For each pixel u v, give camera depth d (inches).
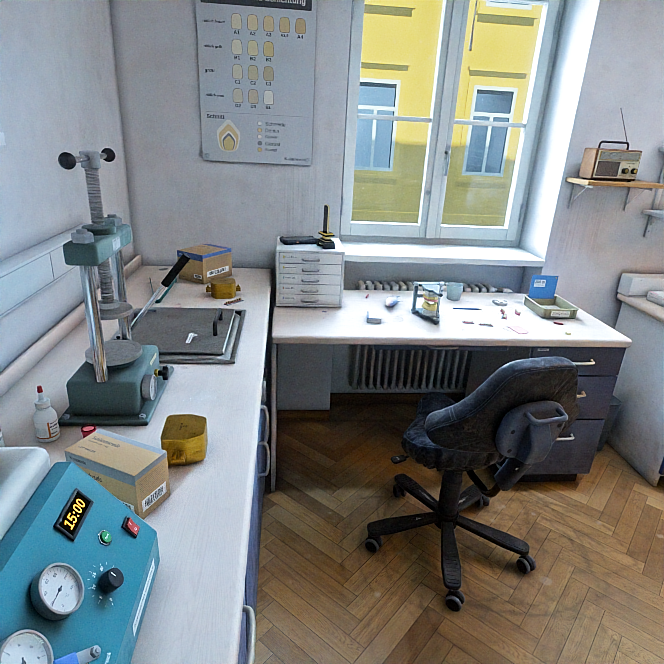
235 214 95.29
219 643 26.68
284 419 112.52
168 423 41.62
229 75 85.94
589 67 90.99
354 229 110.09
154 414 47.28
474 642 65.58
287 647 63.66
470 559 78.51
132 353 47.08
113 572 24.49
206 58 84.67
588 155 93.19
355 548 79.41
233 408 49.01
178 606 28.60
